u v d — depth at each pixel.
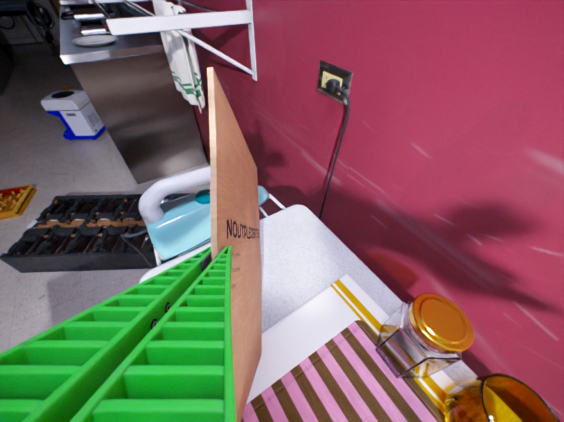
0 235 1.599
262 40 0.744
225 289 0.089
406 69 0.417
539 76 0.291
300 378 0.325
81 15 1.548
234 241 0.179
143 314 0.072
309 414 0.299
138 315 0.072
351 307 0.396
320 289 0.418
